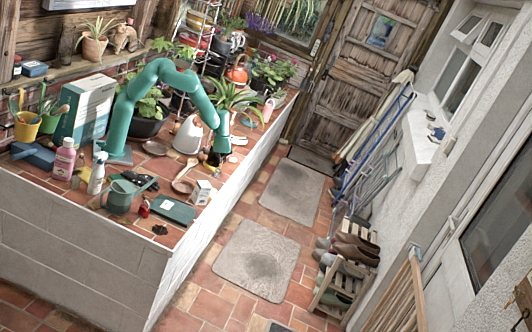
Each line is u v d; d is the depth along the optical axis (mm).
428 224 2350
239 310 2637
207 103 2336
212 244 3076
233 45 3459
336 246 2679
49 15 2154
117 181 2016
